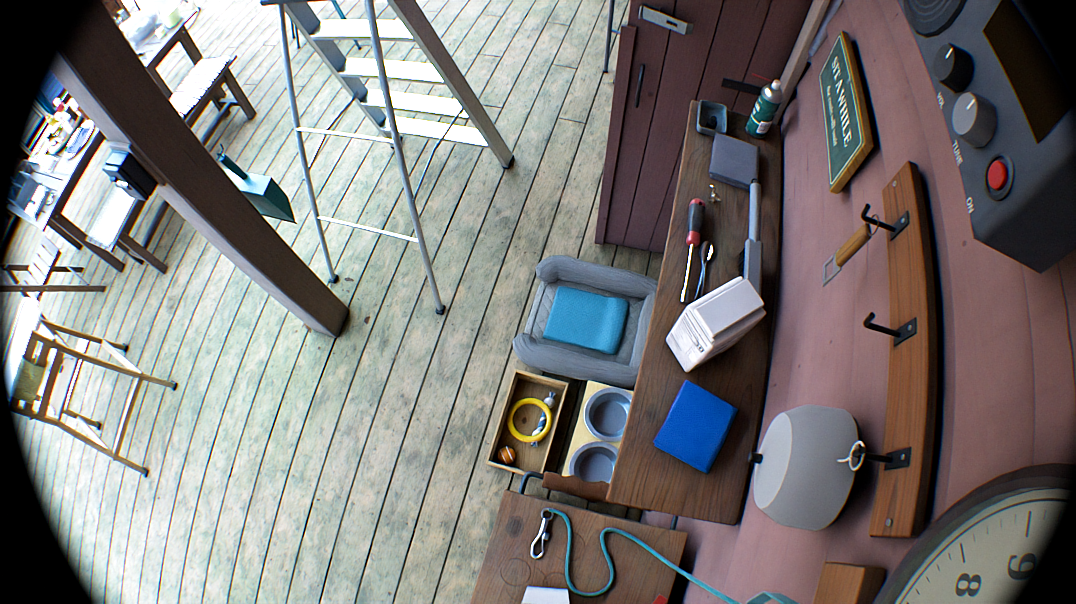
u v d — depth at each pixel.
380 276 2.057
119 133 0.697
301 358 1.910
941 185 0.396
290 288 1.527
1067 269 0.201
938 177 0.402
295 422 1.802
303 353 1.919
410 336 1.951
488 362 1.910
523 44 2.637
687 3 0.967
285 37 1.144
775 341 0.865
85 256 2.146
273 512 1.648
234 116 2.513
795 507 0.426
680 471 0.803
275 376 1.878
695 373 0.871
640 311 1.905
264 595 1.498
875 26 0.586
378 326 1.968
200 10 3.199
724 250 0.968
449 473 1.741
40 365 1.060
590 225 2.144
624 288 1.881
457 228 2.144
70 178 1.489
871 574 0.324
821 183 0.803
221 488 1.671
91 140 1.566
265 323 1.972
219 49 2.851
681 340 0.817
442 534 1.648
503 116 2.401
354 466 1.742
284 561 1.568
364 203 2.206
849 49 0.657
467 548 1.629
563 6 2.800
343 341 1.942
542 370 1.799
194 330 1.956
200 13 3.170
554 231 2.133
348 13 2.870
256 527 1.616
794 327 0.807
